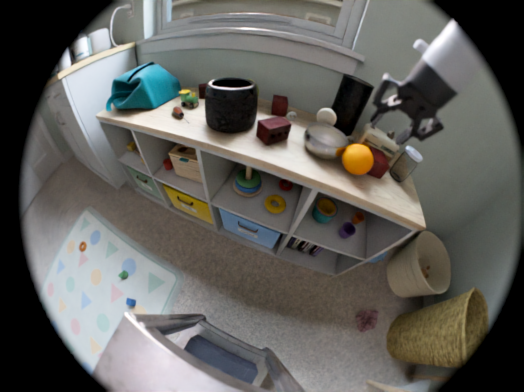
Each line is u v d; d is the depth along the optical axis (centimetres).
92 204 79.6
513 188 29.1
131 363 11.9
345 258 76.1
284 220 63.1
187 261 76.9
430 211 71.4
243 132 43.9
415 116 19.9
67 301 37.6
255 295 73.4
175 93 53.7
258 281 77.9
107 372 8.6
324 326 67.3
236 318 65.1
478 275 42.5
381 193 38.7
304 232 61.3
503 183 33.9
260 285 76.9
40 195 62.9
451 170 50.4
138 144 50.6
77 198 77.7
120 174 81.2
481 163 38.5
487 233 45.1
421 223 35.1
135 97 41.3
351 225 61.3
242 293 73.0
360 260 61.6
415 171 60.6
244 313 67.2
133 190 94.5
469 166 43.5
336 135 44.5
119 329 14.7
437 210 68.6
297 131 48.8
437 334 33.5
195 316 52.4
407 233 40.0
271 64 50.8
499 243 34.3
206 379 14.2
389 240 47.9
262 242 80.0
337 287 80.9
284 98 52.4
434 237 76.3
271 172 40.8
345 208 71.6
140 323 17.8
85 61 27.2
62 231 59.5
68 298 39.0
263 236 74.1
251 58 50.5
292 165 38.6
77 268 52.1
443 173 53.6
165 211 91.0
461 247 63.6
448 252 73.9
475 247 51.9
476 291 32.3
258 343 59.2
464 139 38.2
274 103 49.6
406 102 18.6
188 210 82.3
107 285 55.4
